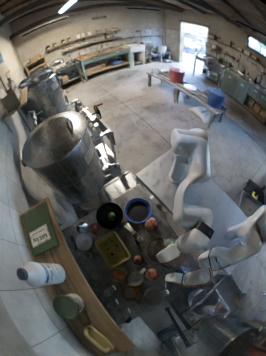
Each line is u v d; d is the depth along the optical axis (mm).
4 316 170
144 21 2830
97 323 406
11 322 175
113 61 3951
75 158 843
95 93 3360
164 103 2945
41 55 2344
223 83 2996
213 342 335
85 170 986
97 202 2062
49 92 1384
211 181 1126
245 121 2684
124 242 990
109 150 2215
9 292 269
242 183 2012
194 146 504
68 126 835
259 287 1243
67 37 2403
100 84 3603
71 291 470
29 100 1297
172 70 2423
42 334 240
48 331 277
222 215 999
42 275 354
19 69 1895
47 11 1071
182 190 466
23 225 599
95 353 323
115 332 385
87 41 2865
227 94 3187
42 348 177
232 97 3096
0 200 505
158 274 825
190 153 519
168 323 1284
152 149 2383
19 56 2073
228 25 1344
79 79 4016
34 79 1443
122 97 3143
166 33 3535
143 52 3759
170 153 1266
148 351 686
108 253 960
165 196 1103
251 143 2371
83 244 986
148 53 4178
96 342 310
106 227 988
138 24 2921
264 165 2126
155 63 4307
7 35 778
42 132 843
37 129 876
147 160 2297
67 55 3083
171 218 1895
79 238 985
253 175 2055
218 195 1070
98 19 2274
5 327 136
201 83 3480
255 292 1225
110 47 3366
